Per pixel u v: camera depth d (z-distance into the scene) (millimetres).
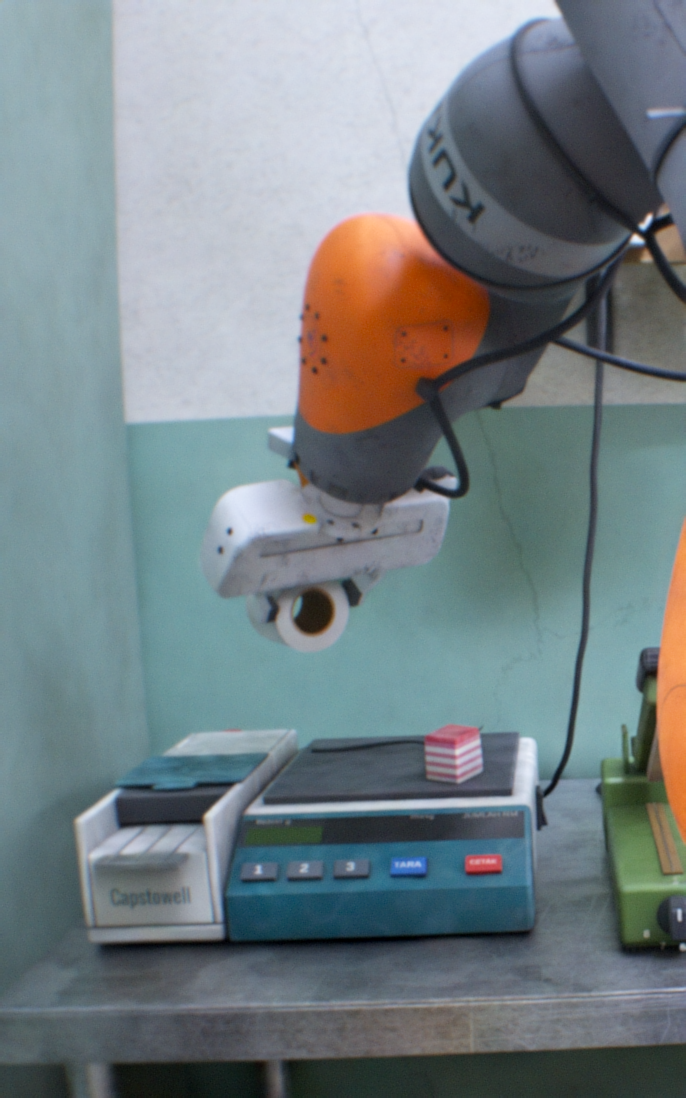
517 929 1020
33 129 1096
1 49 1015
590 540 1242
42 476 1143
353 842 1041
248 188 1391
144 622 1471
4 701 1055
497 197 748
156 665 1481
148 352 1416
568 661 1521
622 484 1488
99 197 1279
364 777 1132
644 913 974
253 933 1004
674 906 952
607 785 1200
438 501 1095
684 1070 1628
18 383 1085
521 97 715
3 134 1032
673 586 527
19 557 1091
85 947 1005
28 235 1097
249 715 1501
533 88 718
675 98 568
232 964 971
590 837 1299
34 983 930
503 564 1494
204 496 1451
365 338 880
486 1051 916
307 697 1503
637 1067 1622
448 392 930
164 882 990
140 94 1360
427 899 1010
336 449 959
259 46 1362
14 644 1078
